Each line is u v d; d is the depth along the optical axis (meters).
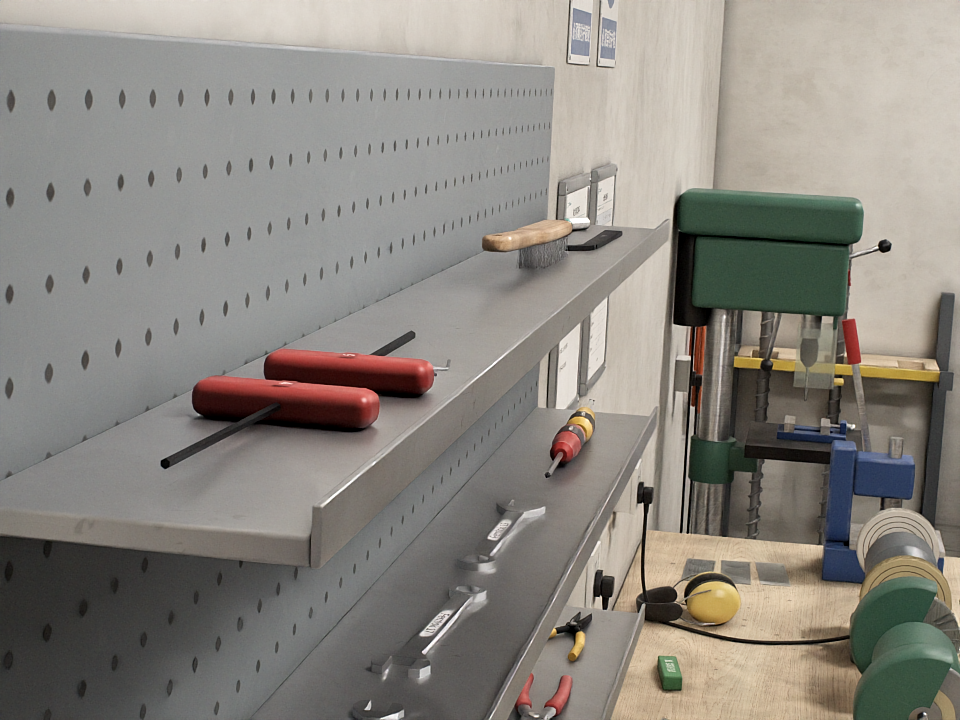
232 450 0.787
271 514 0.679
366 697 1.119
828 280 4.109
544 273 1.547
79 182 0.769
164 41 0.855
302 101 1.089
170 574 0.919
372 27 1.304
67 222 0.760
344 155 1.194
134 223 0.835
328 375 0.938
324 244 1.162
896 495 3.638
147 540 0.661
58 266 0.754
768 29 5.487
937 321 5.520
